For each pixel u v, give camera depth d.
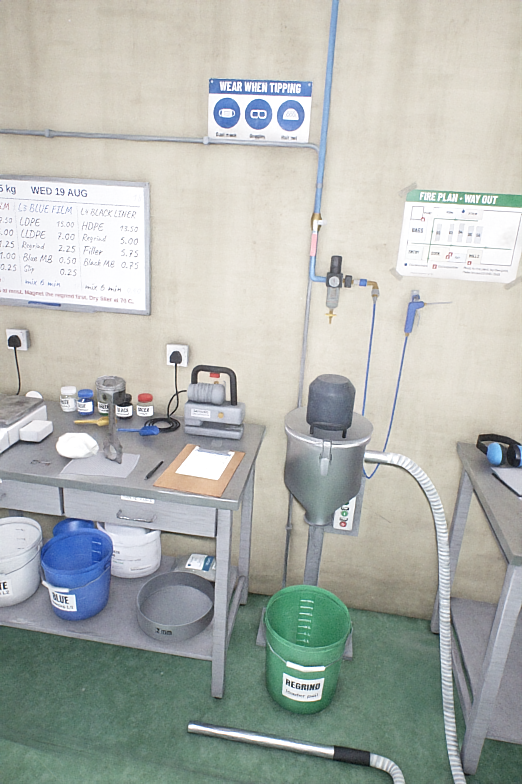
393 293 1.922
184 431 2.015
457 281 1.875
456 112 1.709
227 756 1.719
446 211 1.807
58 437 1.928
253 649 2.141
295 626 2.088
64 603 1.945
